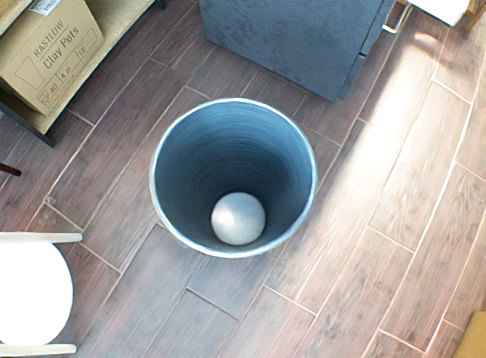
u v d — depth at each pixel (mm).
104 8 1053
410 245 922
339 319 875
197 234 645
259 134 635
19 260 785
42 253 790
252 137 657
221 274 913
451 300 876
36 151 1017
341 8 670
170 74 1077
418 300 880
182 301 895
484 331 767
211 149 690
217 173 806
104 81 1077
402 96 1046
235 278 910
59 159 1008
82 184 986
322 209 955
